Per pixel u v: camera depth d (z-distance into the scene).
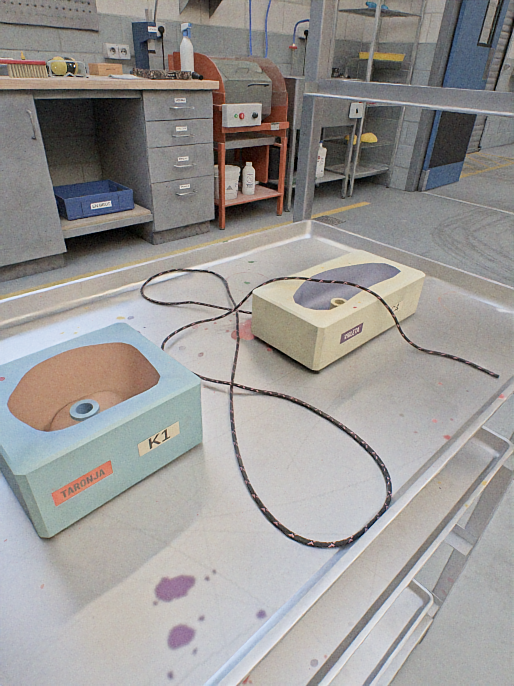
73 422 0.277
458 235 3.129
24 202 2.059
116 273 0.496
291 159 3.223
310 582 0.229
